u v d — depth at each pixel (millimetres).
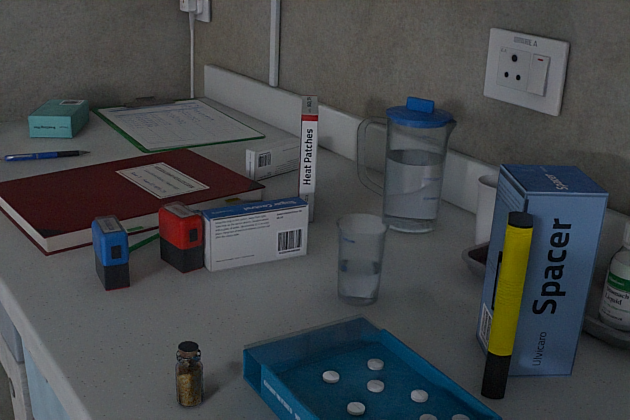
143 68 1570
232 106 1473
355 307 734
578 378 626
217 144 1243
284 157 1101
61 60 1462
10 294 731
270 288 766
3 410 1446
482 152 977
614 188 819
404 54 1067
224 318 705
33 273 775
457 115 1002
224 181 999
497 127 947
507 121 932
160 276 782
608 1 779
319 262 829
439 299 756
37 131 1241
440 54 1007
